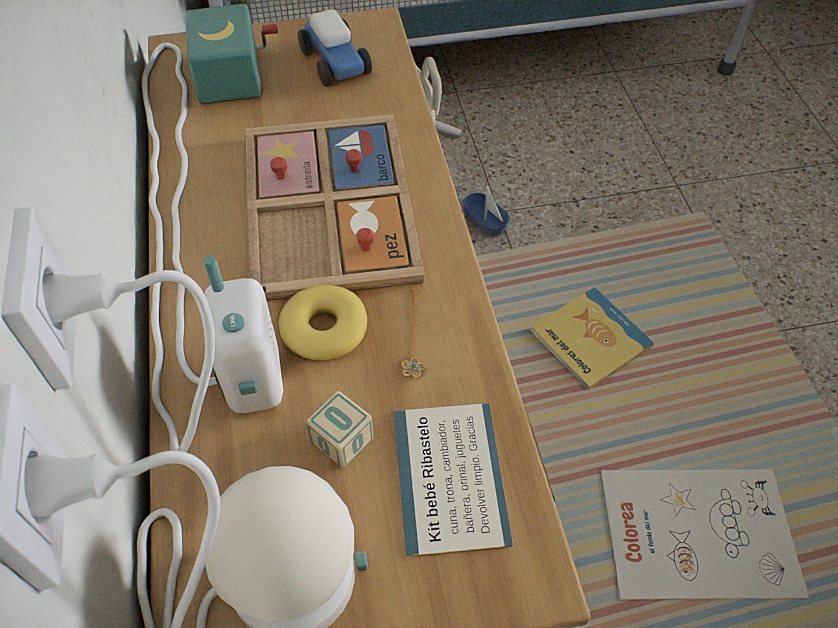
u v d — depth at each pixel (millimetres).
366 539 643
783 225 1675
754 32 2069
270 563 510
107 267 698
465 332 761
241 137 922
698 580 1232
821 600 1218
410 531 645
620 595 1219
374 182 861
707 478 1330
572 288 1571
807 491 1322
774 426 1393
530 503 661
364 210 837
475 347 751
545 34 2065
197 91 939
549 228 1671
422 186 875
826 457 1358
